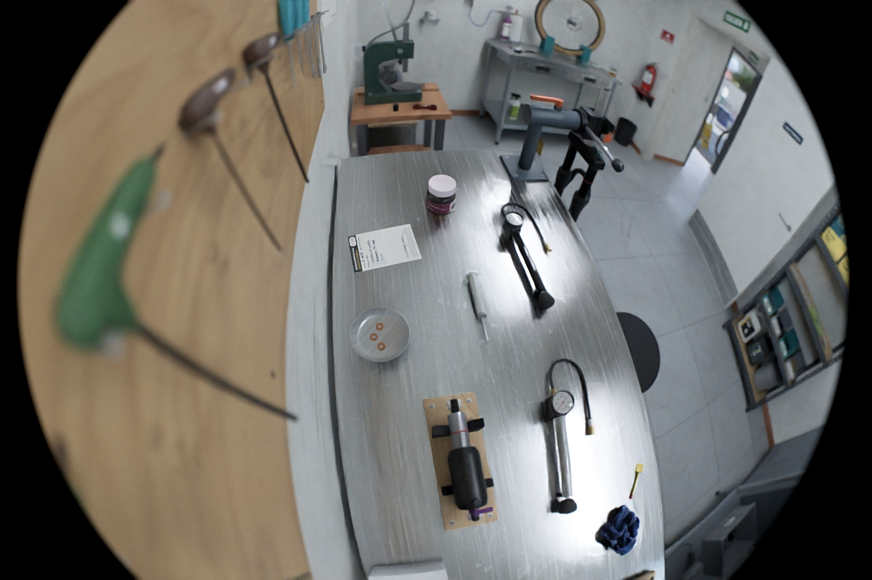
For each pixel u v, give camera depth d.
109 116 0.055
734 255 1.638
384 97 1.301
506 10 1.842
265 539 0.145
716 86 1.823
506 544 0.404
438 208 0.766
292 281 0.432
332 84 0.800
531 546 0.398
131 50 0.051
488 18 1.922
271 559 0.137
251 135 0.235
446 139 2.550
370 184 0.850
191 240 0.148
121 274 0.081
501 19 1.929
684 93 2.049
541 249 0.758
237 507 0.132
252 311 0.243
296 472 0.301
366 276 0.690
